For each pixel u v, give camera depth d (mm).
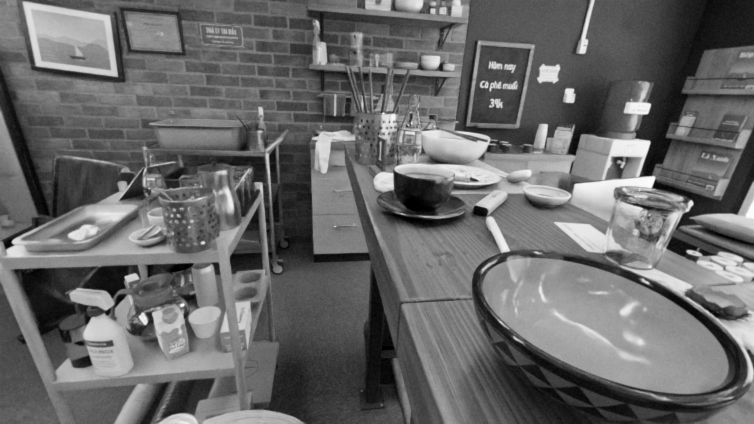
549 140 2448
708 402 145
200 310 1032
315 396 1385
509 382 226
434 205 491
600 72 2579
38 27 1945
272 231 2102
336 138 2152
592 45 2494
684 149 2660
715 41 2455
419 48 2320
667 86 2708
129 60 2087
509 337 179
